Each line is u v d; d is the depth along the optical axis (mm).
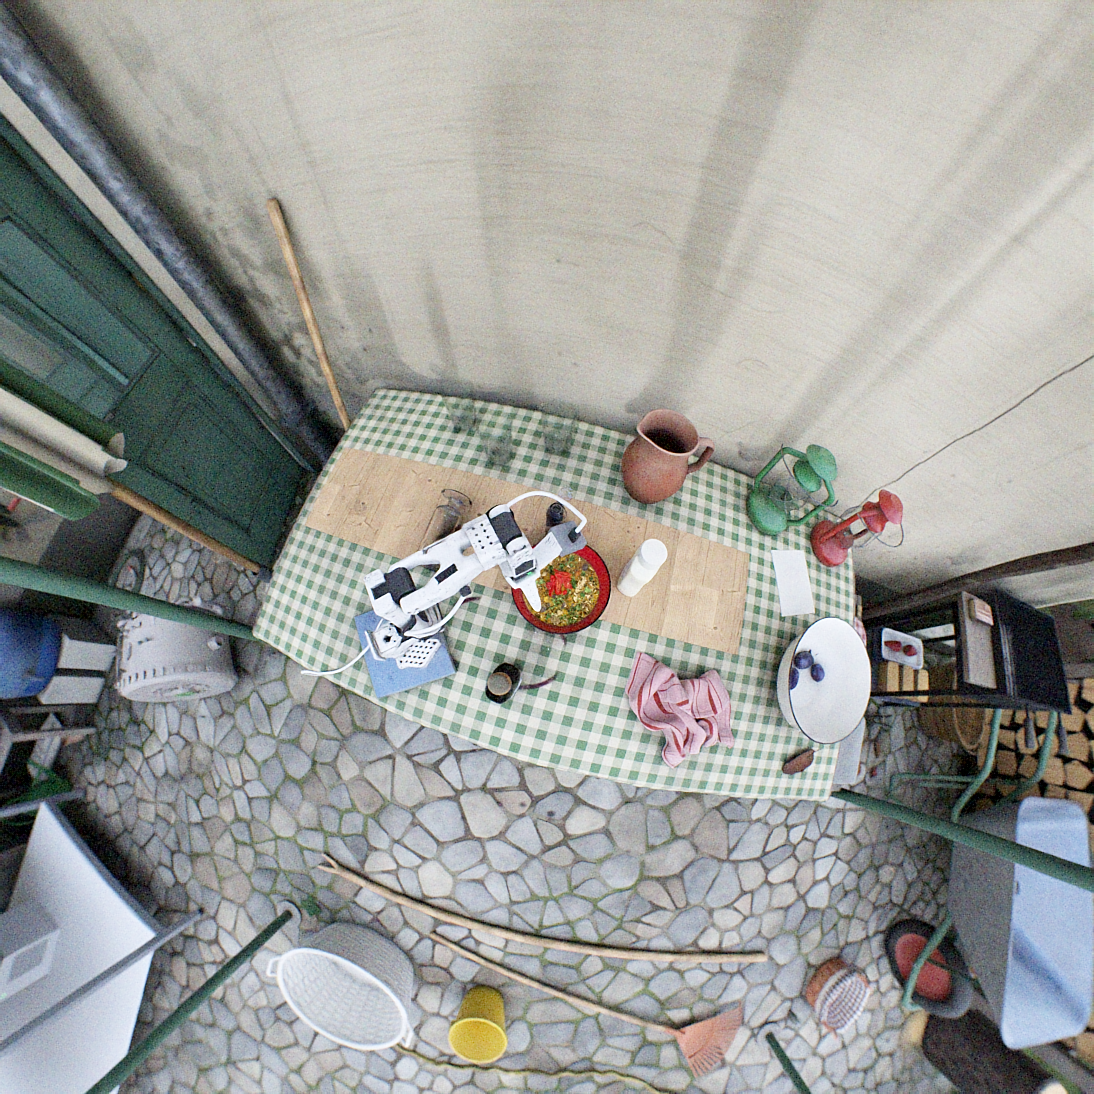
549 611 597
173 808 978
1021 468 341
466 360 725
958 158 126
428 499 701
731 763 531
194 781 1041
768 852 1012
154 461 716
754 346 468
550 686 588
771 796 501
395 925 906
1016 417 286
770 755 531
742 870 989
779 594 639
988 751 671
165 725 1118
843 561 632
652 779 529
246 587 1395
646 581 538
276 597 629
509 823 1110
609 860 1047
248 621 1344
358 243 440
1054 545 412
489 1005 717
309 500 705
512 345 654
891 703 1149
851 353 381
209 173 285
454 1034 633
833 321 353
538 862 1047
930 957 583
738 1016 698
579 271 453
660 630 618
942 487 489
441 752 1200
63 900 567
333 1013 618
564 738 557
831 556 631
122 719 1096
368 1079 595
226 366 855
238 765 1101
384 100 221
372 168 307
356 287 544
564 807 1131
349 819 1073
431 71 192
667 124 213
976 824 620
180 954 711
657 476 586
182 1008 367
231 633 702
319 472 1604
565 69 182
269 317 634
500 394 814
